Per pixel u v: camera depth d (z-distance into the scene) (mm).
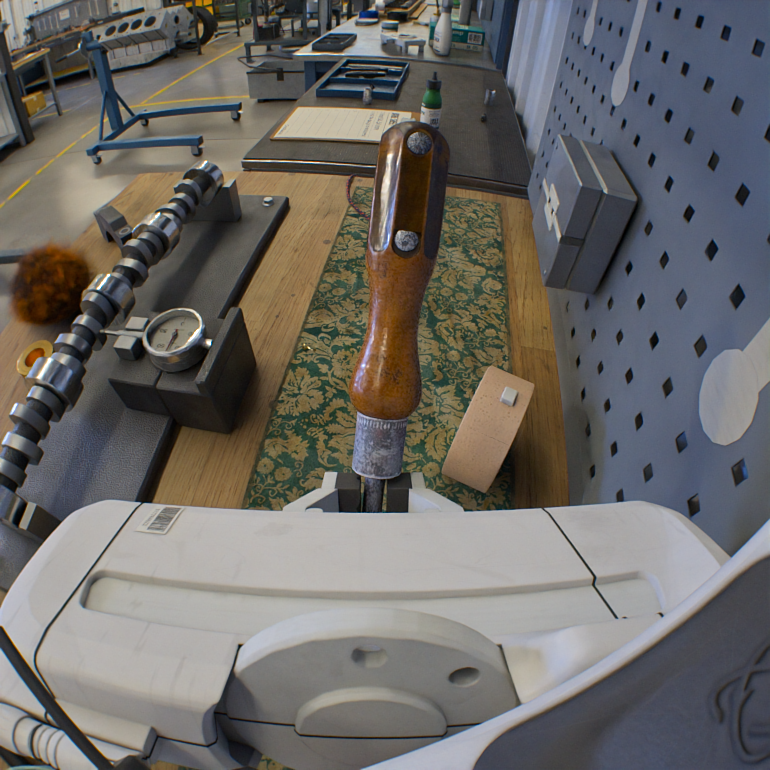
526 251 604
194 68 4294
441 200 151
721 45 155
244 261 537
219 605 93
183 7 2070
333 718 72
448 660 71
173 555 106
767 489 139
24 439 290
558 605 94
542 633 81
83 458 366
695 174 207
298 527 123
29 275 419
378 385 155
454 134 849
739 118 156
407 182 143
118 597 90
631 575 99
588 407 356
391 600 98
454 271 564
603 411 325
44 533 286
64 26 4220
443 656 71
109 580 96
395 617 73
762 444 148
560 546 113
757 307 158
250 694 74
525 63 886
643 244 278
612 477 292
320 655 70
